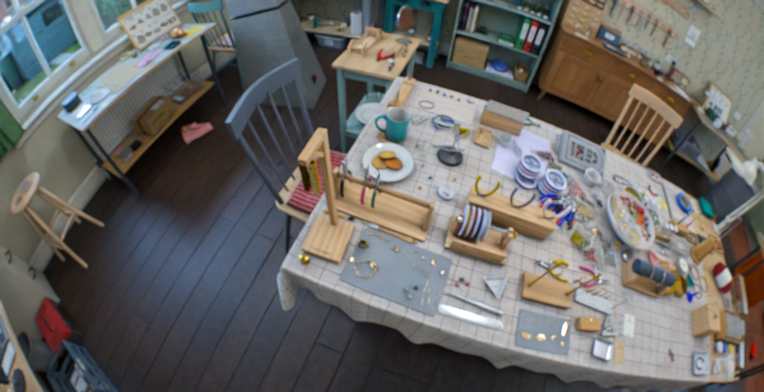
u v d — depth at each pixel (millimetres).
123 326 1190
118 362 1064
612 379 594
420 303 663
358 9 2800
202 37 1746
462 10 2231
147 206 1665
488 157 951
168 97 1802
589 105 2192
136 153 1666
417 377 1183
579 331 606
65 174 1402
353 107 2261
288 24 1796
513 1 2113
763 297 860
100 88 1272
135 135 1779
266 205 1705
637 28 1669
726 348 432
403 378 1181
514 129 1004
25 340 794
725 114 1449
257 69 2020
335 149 1984
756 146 1346
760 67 826
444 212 817
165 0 1567
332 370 1195
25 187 916
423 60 2762
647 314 609
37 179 970
